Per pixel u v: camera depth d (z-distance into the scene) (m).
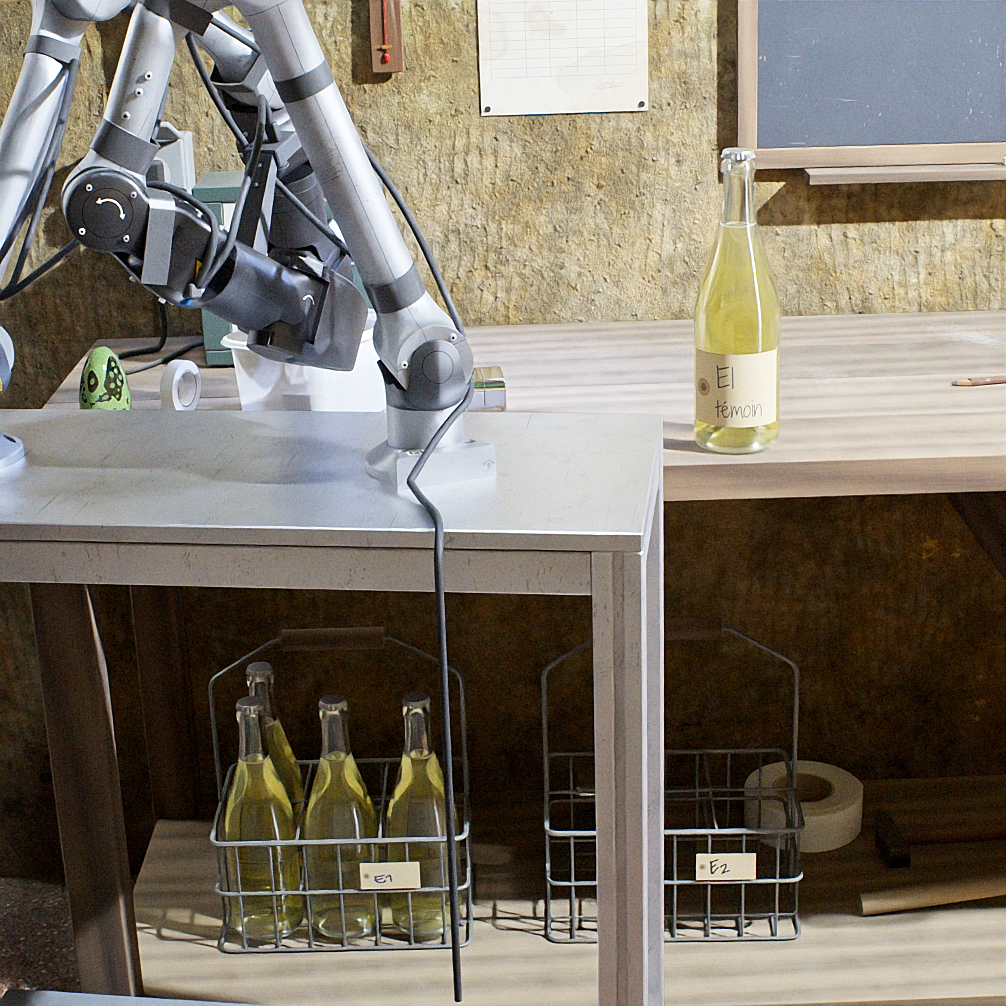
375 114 2.326
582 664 2.563
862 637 2.550
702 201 2.360
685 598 2.531
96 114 2.330
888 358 2.188
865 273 2.388
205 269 1.468
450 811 1.496
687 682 2.571
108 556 1.500
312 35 1.453
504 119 2.329
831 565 2.516
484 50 2.299
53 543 1.504
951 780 2.561
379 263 1.517
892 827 2.390
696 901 2.292
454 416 1.550
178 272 1.467
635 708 1.474
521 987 2.130
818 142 2.322
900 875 2.330
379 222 1.508
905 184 2.351
